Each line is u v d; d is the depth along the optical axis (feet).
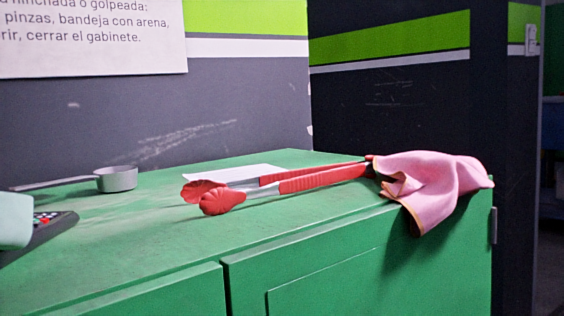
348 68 6.938
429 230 1.638
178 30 2.529
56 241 1.336
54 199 1.913
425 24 5.734
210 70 2.695
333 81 7.247
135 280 1.026
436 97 5.752
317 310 1.313
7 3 2.014
